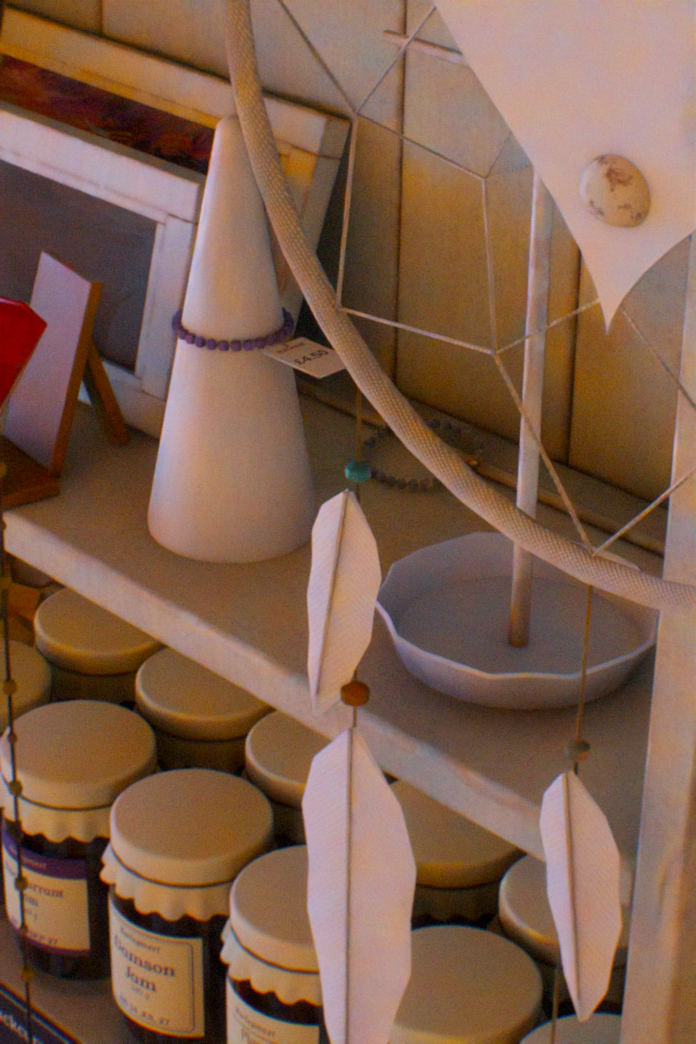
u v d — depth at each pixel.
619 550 0.918
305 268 0.678
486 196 0.623
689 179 0.572
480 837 0.968
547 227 0.776
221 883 0.954
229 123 0.860
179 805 0.981
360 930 0.751
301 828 1.006
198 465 0.891
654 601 0.614
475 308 1.001
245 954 0.916
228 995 0.940
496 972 0.887
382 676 0.827
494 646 0.839
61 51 1.125
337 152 1.022
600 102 0.585
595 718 0.806
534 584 0.877
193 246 0.967
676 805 0.699
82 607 1.130
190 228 0.964
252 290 0.875
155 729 1.059
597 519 0.934
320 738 1.032
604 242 0.597
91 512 0.932
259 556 0.900
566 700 0.799
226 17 0.671
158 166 0.978
